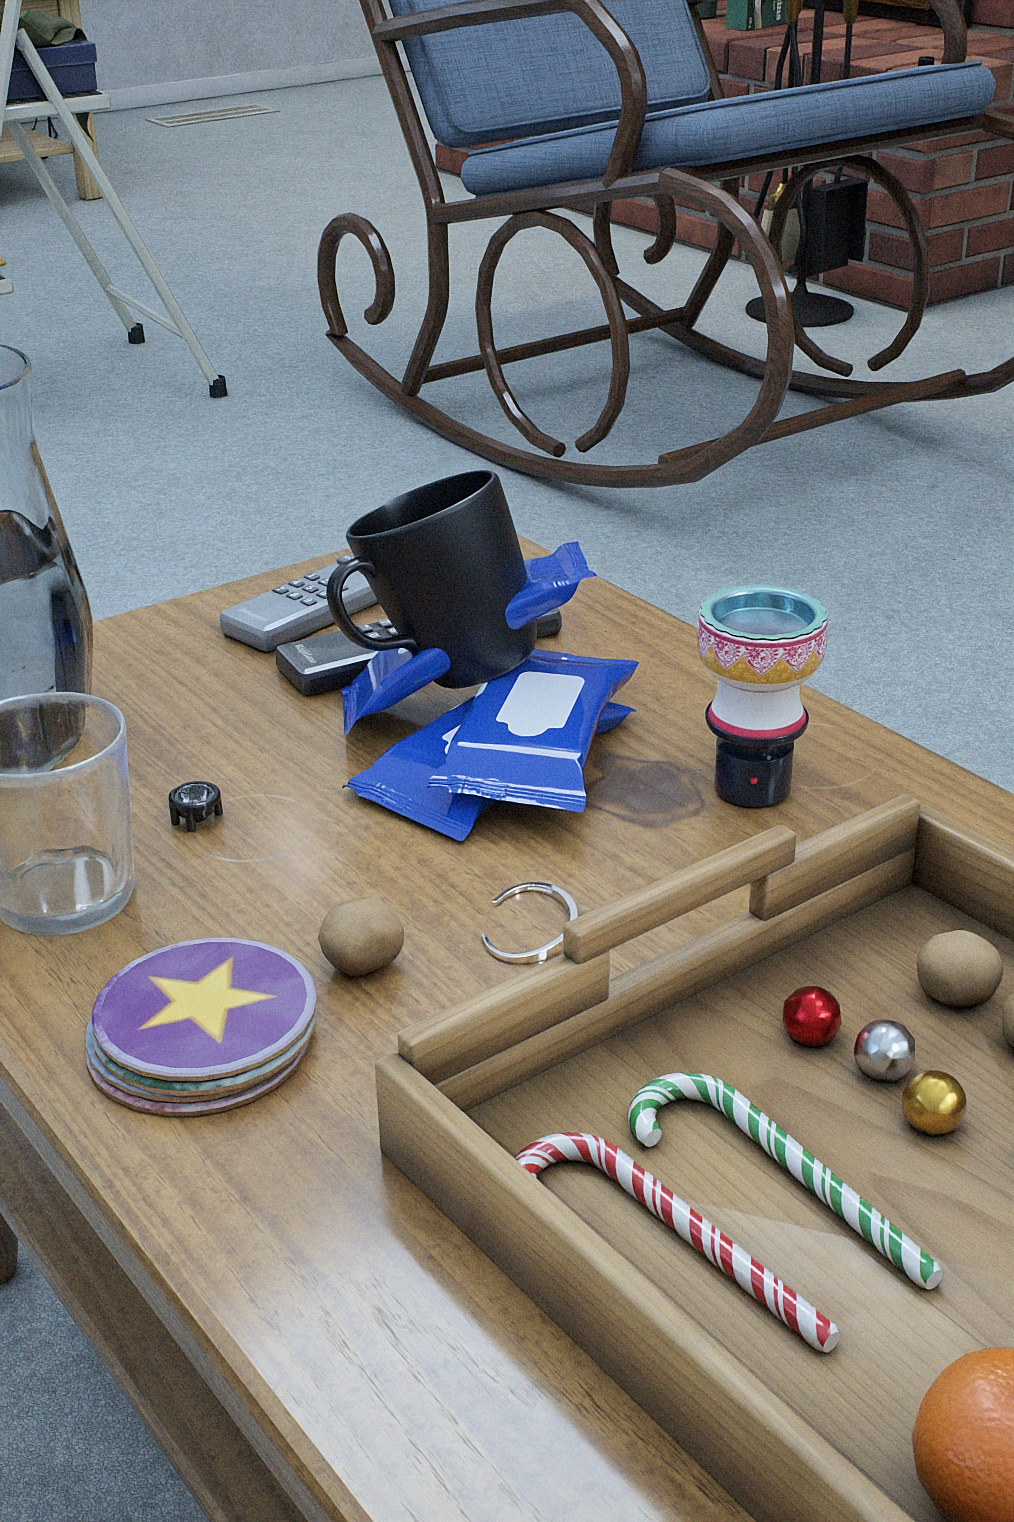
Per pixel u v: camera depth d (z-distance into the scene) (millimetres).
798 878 799
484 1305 646
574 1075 740
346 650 1063
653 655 1089
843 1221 666
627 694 1046
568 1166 694
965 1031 761
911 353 2978
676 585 2200
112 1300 1009
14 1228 1069
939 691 1953
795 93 2125
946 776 960
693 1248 656
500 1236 651
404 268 3484
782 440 2632
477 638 969
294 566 1211
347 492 2480
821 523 2361
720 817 928
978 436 2634
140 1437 1119
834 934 823
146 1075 735
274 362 2987
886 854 835
